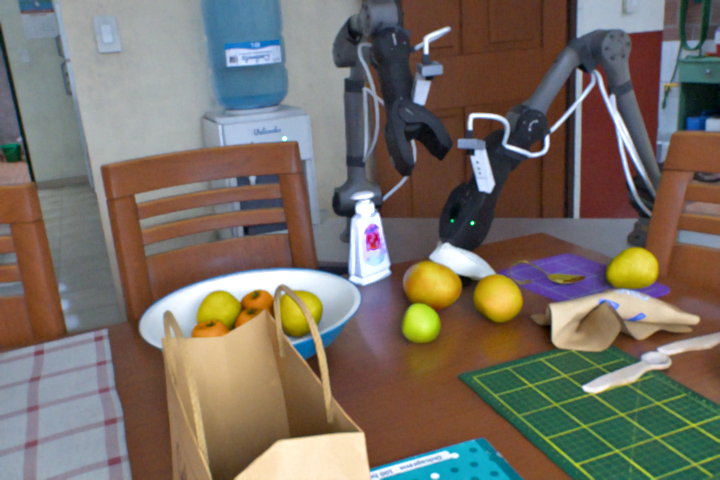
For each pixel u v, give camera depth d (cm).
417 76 116.6
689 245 118.5
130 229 132.4
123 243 131.1
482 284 99.1
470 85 263.9
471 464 66.3
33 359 99.0
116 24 226.1
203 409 54.7
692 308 99.1
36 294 118.0
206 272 142.4
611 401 76.1
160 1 232.6
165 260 138.1
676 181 117.8
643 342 90.0
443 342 94.5
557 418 73.7
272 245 145.1
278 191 143.4
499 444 70.4
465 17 256.0
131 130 239.1
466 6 255.0
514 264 123.2
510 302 96.7
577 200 308.2
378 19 126.6
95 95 231.8
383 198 167.8
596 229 159.5
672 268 120.1
